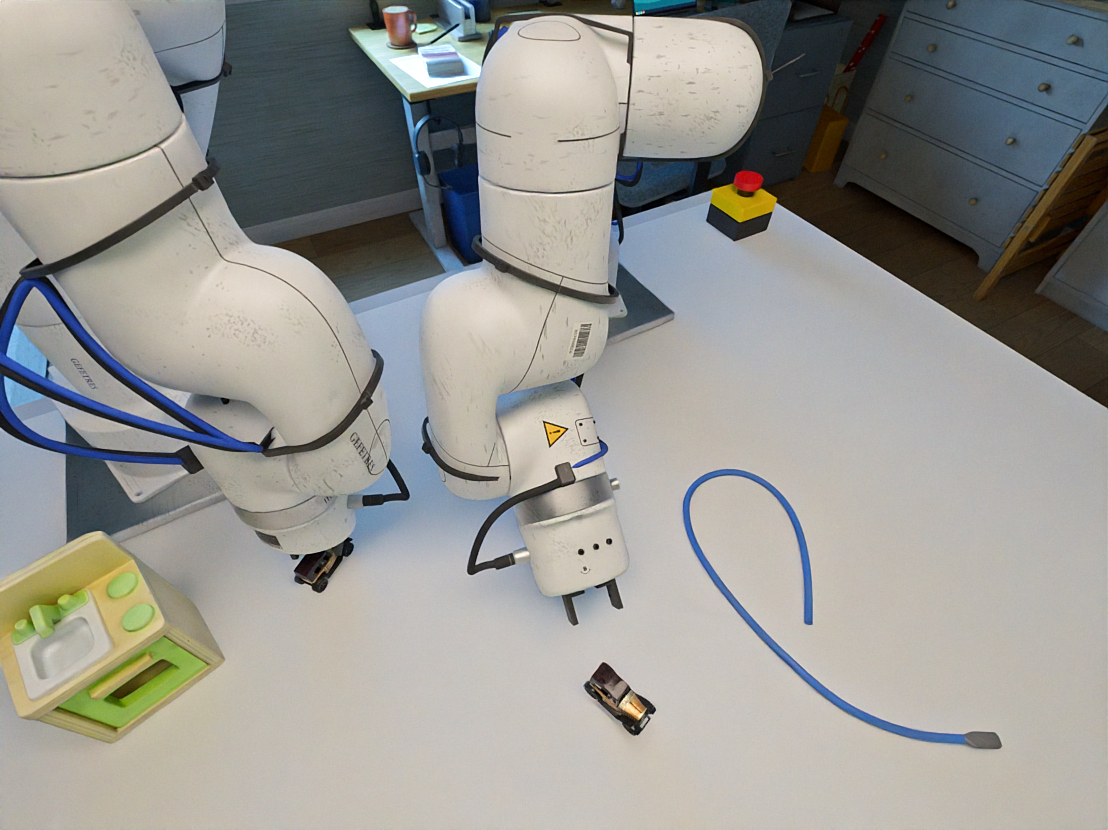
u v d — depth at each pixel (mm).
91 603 368
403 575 486
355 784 386
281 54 1966
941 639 457
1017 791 389
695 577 489
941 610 473
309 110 2123
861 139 2601
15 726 406
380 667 436
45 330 416
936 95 2258
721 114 342
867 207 2663
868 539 516
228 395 282
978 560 504
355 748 400
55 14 181
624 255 812
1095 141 1727
